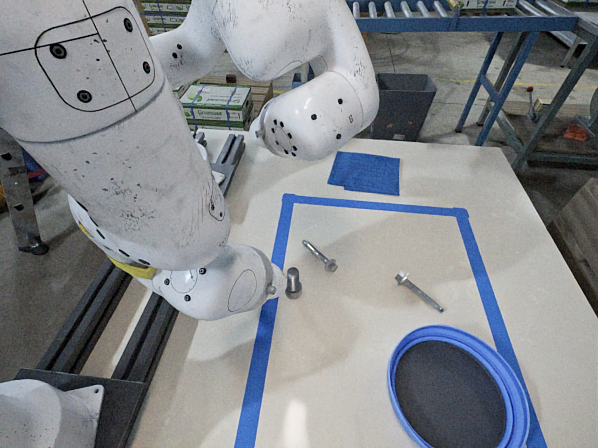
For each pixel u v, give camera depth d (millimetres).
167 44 485
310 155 319
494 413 426
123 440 371
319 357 479
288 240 636
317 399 439
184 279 267
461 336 482
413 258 607
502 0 1561
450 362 470
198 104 1907
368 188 740
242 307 310
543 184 1982
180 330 507
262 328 509
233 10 269
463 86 2951
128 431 405
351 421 421
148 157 158
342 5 296
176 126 170
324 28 298
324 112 296
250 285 303
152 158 160
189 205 192
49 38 110
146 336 466
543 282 571
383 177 768
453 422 417
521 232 653
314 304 539
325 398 440
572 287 564
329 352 484
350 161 812
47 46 111
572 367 470
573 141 1921
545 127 1723
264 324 514
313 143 306
